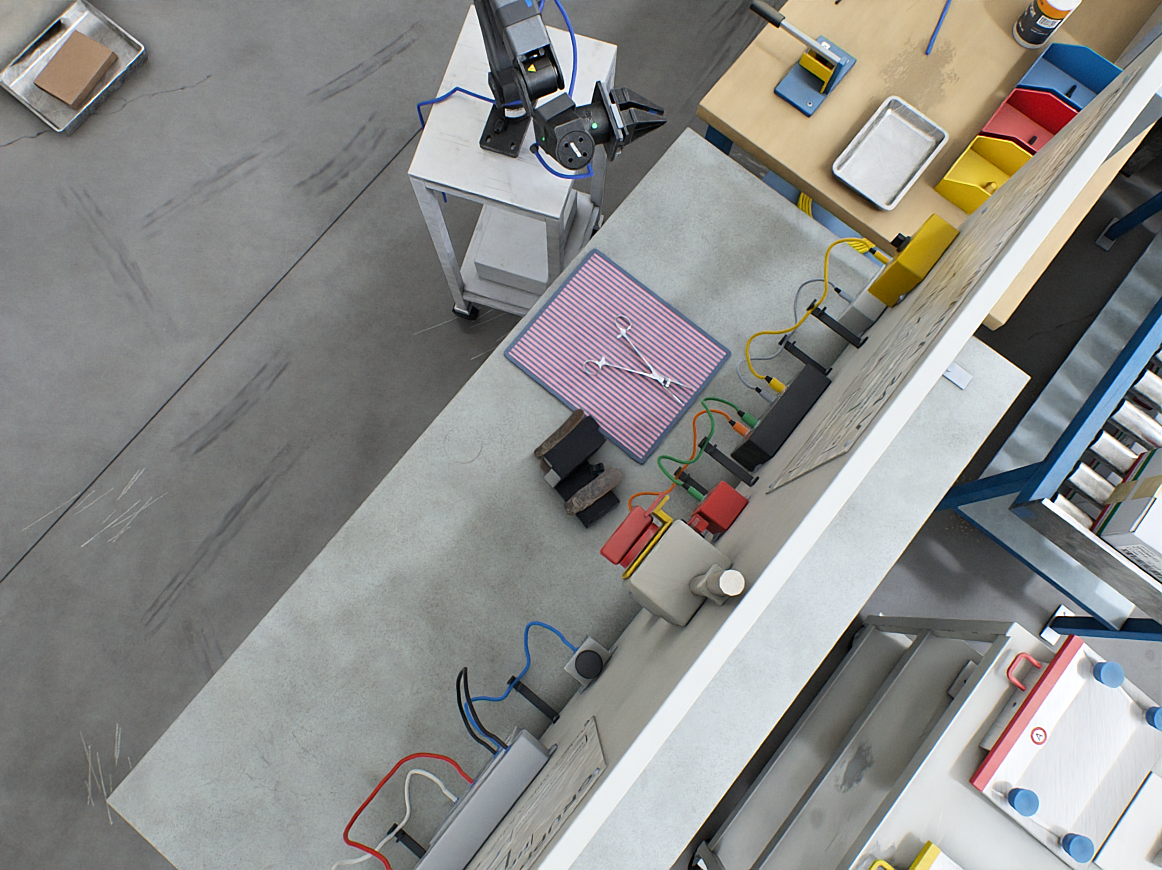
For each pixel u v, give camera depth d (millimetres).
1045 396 2075
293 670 1423
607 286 1547
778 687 1419
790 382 1351
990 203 1116
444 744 1401
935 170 1541
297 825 1377
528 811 884
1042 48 1588
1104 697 1397
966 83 1574
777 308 1544
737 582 683
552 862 643
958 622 1645
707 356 1523
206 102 2553
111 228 2477
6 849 2159
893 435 706
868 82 1574
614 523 1470
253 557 2299
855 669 2053
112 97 2556
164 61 2579
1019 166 1501
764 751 2207
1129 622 1962
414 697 1415
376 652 1428
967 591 2285
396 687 1418
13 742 2208
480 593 1447
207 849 1370
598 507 1450
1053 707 1385
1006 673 1433
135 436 2361
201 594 2280
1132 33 1594
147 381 2390
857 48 1588
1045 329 2424
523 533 1466
